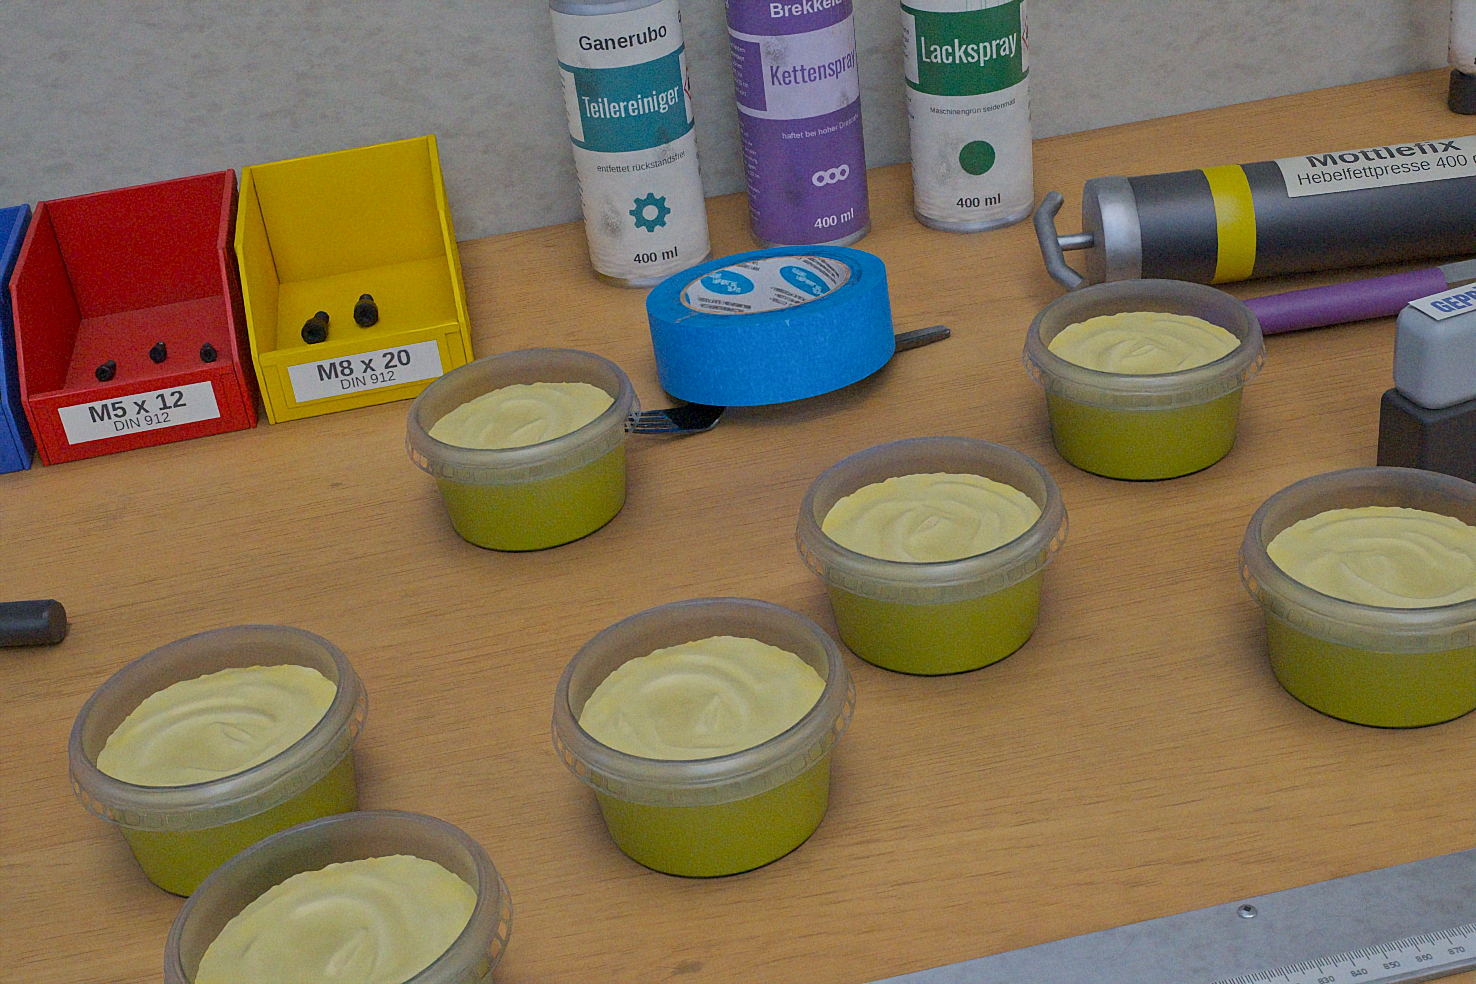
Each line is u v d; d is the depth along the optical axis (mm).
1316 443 814
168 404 919
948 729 678
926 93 1007
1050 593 742
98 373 981
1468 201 912
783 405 895
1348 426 822
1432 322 729
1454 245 927
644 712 642
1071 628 721
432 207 1061
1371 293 888
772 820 616
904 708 691
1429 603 643
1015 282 979
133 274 1048
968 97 998
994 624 694
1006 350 917
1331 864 600
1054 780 648
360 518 849
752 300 946
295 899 581
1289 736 654
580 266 1057
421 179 1052
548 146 1096
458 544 821
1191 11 1128
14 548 861
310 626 780
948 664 699
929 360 917
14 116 1033
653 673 659
